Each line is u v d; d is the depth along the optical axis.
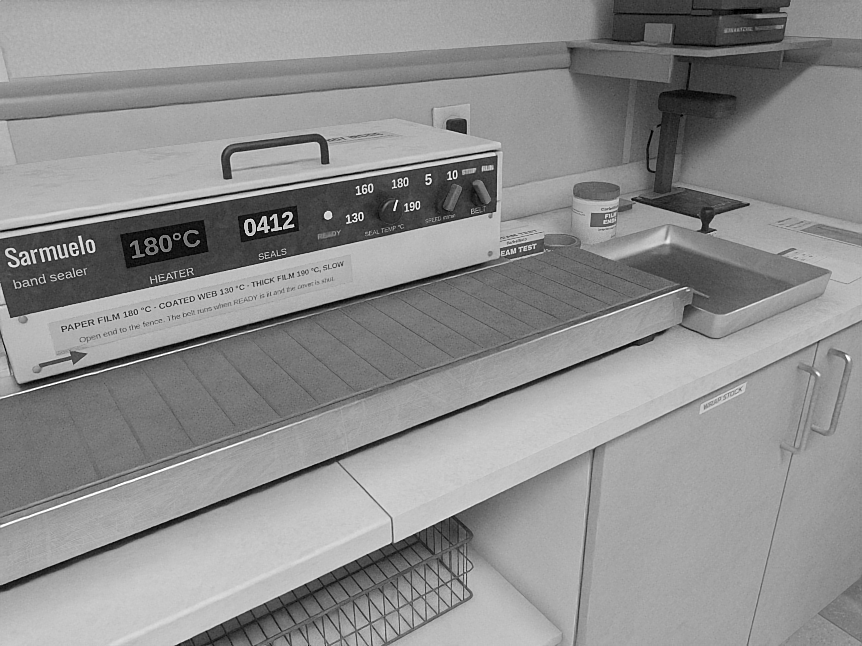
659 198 1.598
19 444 0.633
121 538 0.600
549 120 1.471
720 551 1.129
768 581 1.291
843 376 1.096
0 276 0.671
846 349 1.142
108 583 0.582
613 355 0.931
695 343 0.959
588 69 1.409
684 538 1.042
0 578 0.552
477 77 1.334
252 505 0.669
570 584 0.967
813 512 1.302
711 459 1.006
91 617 0.551
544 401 0.830
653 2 1.290
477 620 1.034
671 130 1.562
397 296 0.927
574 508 0.918
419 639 1.005
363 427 0.710
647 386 0.857
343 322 0.857
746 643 1.334
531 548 1.024
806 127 1.483
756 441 1.069
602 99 1.536
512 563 1.078
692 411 0.931
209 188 0.759
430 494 0.679
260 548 0.617
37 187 0.770
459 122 1.306
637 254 1.274
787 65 1.483
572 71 1.445
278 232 0.817
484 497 0.715
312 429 0.675
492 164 0.962
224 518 0.653
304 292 0.864
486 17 1.301
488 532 1.114
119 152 0.937
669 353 0.934
